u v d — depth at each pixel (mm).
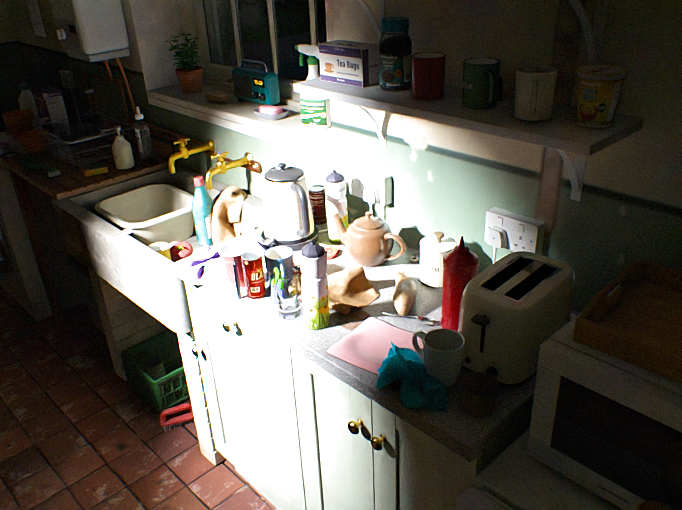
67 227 2451
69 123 3280
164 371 2794
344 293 1637
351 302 1630
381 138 1827
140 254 2038
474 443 1181
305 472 1780
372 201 1875
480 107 1384
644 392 974
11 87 3824
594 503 1120
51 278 3178
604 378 1018
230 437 2119
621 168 1348
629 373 1017
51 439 2535
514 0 1390
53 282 3192
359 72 1603
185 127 2651
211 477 2324
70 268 3316
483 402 1224
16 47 3775
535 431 1171
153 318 2839
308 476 1775
